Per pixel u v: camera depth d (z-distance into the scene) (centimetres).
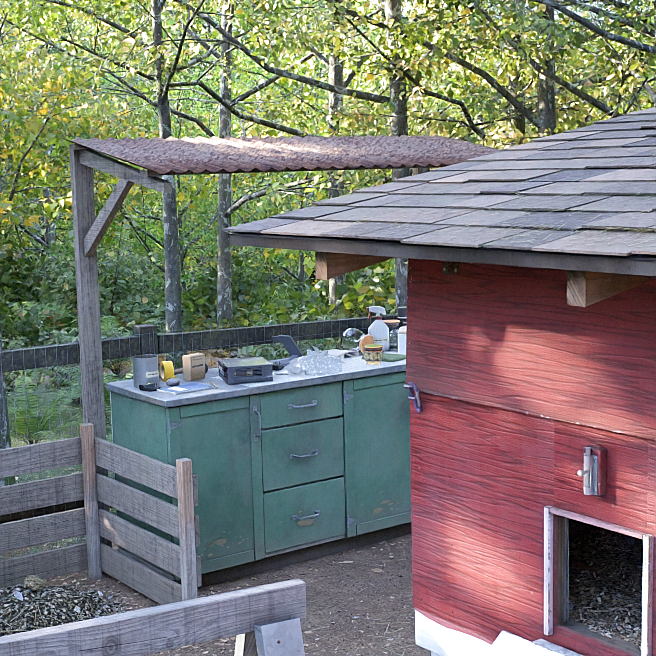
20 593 481.0
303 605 272.7
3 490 510.3
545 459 234.2
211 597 264.4
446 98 897.2
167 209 910.3
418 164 536.1
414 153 563.1
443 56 884.0
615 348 216.6
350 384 550.6
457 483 255.9
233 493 519.4
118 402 532.5
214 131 1690.4
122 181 490.5
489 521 248.9
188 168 473.3
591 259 181.4
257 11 1044.7
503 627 248.7
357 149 560.5
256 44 834.0
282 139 579.6
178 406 498.6
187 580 462.5
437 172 292.3
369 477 563.2
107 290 1216.6
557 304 227.3
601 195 223.7
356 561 551.7
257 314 1214.3
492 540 248.8
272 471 530.4
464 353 248.9
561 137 310.5
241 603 265.3
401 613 486.4
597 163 258.2
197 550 511.4
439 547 262.7
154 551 492.0
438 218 229.4
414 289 260.5
